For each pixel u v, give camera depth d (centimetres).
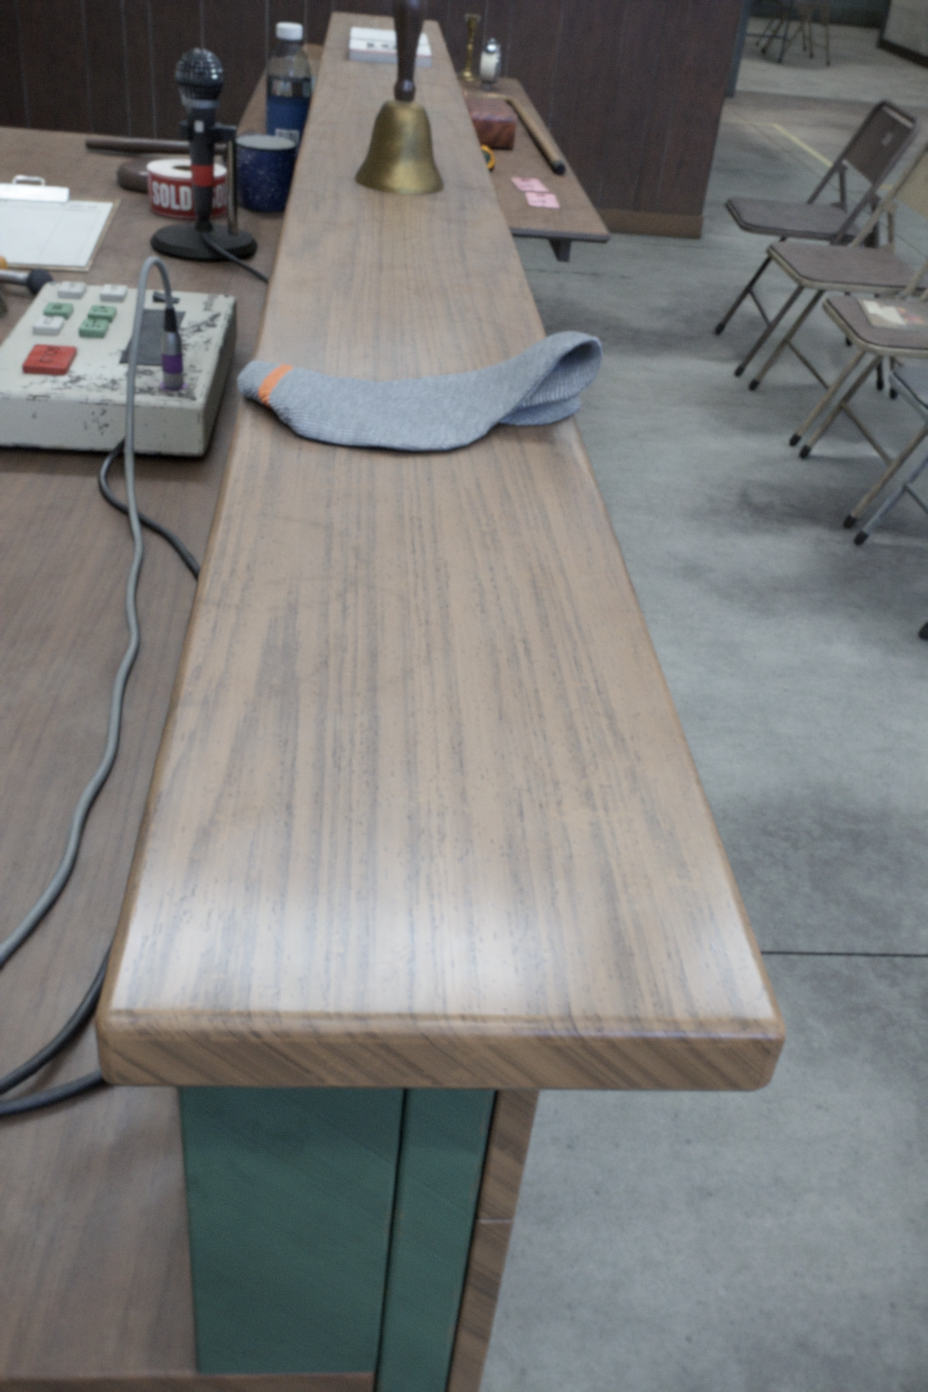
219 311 113.3
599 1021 28.9
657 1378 130.9
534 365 58.1
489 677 40.5
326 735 37.1
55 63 486.1
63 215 152.2
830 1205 149.9
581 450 56.8
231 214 145.3
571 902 32.1
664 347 412.9
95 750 67.2
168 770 35.1
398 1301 38.6
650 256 507.8
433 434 55.8
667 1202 148.3
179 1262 43.8
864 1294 140.8
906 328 294.7
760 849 203.8
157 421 95.5
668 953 30.9
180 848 32.5
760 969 30.8
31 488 92.1
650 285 472.6
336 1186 34.9
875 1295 140.8
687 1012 29.3
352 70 142.4
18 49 482.5
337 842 33.2
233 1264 36.9
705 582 278.7
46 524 87.7
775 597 275.8
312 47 364.8
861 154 385.8
